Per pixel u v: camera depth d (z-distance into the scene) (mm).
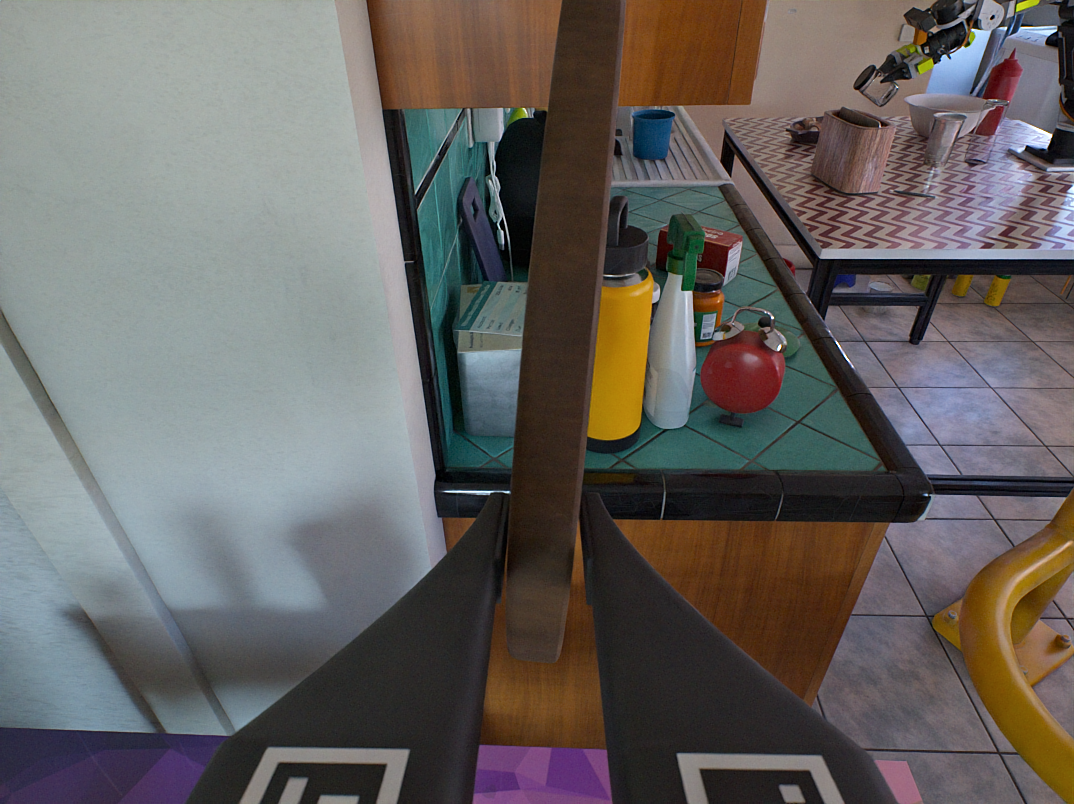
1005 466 2138
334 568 763
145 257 539
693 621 111
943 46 1593
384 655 101
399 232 602
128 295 561
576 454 127
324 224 517
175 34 442
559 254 125
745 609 907
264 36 441
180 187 504
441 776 80
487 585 123
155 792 606
